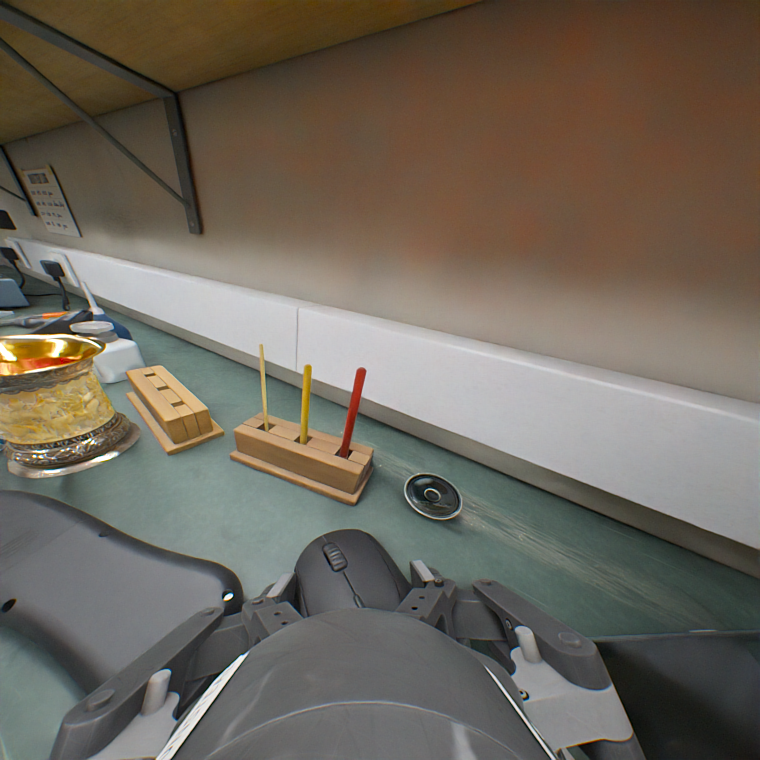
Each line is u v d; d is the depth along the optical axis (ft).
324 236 0.872
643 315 0.561
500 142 0.557
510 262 0.641
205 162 0.994
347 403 1.187
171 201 1.197
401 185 0.689
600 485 0.620
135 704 0.218
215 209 1.076
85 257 1.629
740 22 0.376
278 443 0.721
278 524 0.641
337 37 0.597
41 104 1.136
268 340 1.038
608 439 0.568
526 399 0.621
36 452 0.661
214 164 0.976
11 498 0.545
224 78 0.809
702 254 0.485
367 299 0.894
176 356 1.480
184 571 0.464
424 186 0.663
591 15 0.435
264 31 0.606
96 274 1.660
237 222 1.045
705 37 0.394
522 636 0.257
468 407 0.710
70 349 0.717
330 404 1.195
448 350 0.667
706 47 0.397
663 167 0.465
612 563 0.650
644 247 0.518
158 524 0.607
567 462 0.637
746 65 0.387
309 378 0.611
